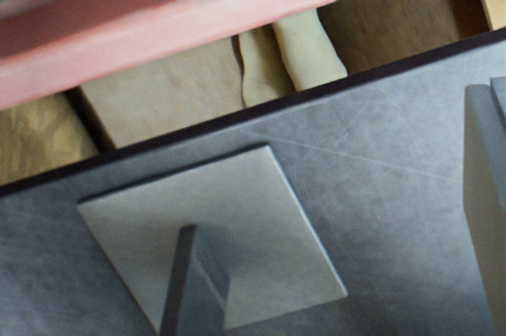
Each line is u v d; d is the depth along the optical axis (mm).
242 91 1149
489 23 964
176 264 391
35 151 1103
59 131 1155
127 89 1148
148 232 406
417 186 401
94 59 292
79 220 407
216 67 1137
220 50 1128
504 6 954
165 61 1133
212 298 398
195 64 1135
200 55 1131
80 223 408
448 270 418
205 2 285
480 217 104
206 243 406
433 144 393
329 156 395
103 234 406
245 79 1140
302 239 408
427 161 397
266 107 391
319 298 420
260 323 429
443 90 384
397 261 416
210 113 1161
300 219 404
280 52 1115
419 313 428
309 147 394
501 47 376
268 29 1103
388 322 429
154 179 397
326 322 429
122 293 423
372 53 1130
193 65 1136
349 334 432
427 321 429
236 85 1146
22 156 1080
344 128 390
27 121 1106
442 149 394
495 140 102
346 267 418
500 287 97
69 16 298
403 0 1104
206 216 403
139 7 289
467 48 378
